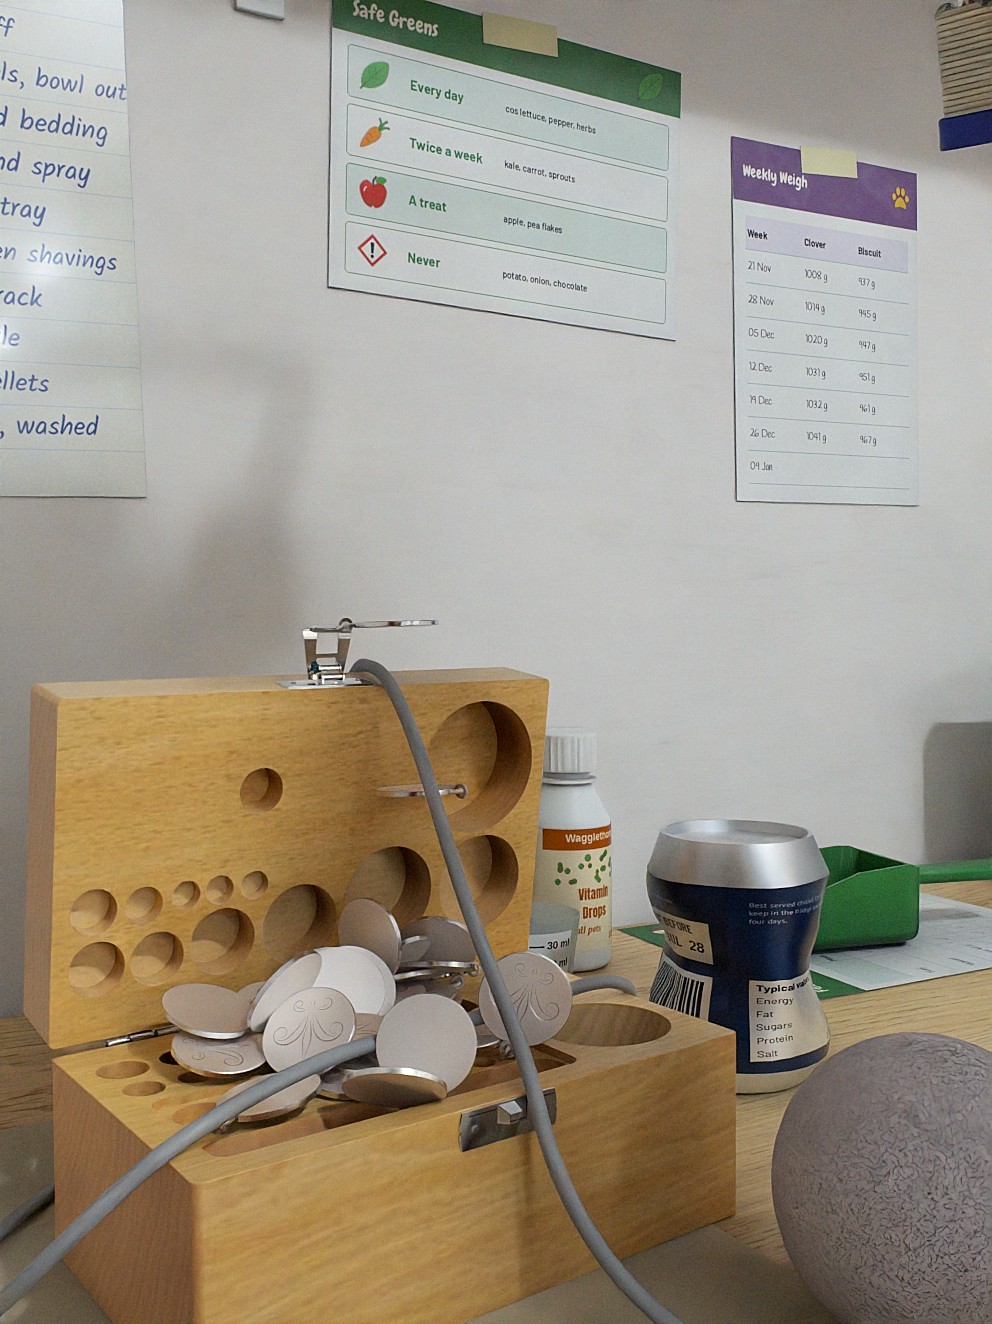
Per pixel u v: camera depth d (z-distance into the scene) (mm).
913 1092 277
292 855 375
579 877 597
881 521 810
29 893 351
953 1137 269
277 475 615
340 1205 283
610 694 712
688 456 735
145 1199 285
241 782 361
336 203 624
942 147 340
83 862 338
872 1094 281
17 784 561
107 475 574
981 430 852
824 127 778
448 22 651
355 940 378
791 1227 286
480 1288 306
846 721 800
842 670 797
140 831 346
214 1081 321
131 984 351
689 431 734
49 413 562
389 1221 291
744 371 751
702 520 741
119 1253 300
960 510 845
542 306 683
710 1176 352
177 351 590
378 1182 289
